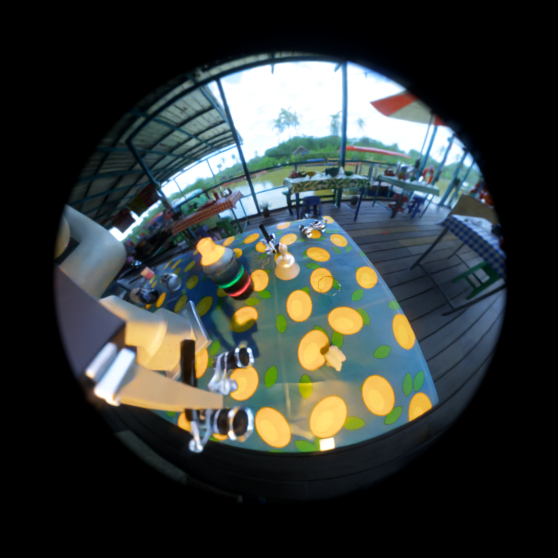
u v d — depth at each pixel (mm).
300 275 299
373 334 177
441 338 473
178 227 1382
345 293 243
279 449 91
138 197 2398
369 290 233
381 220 1592
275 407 139
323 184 1184
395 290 858
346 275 270
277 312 250
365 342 174
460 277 567
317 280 280
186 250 2308
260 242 430
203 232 1660
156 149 1271
